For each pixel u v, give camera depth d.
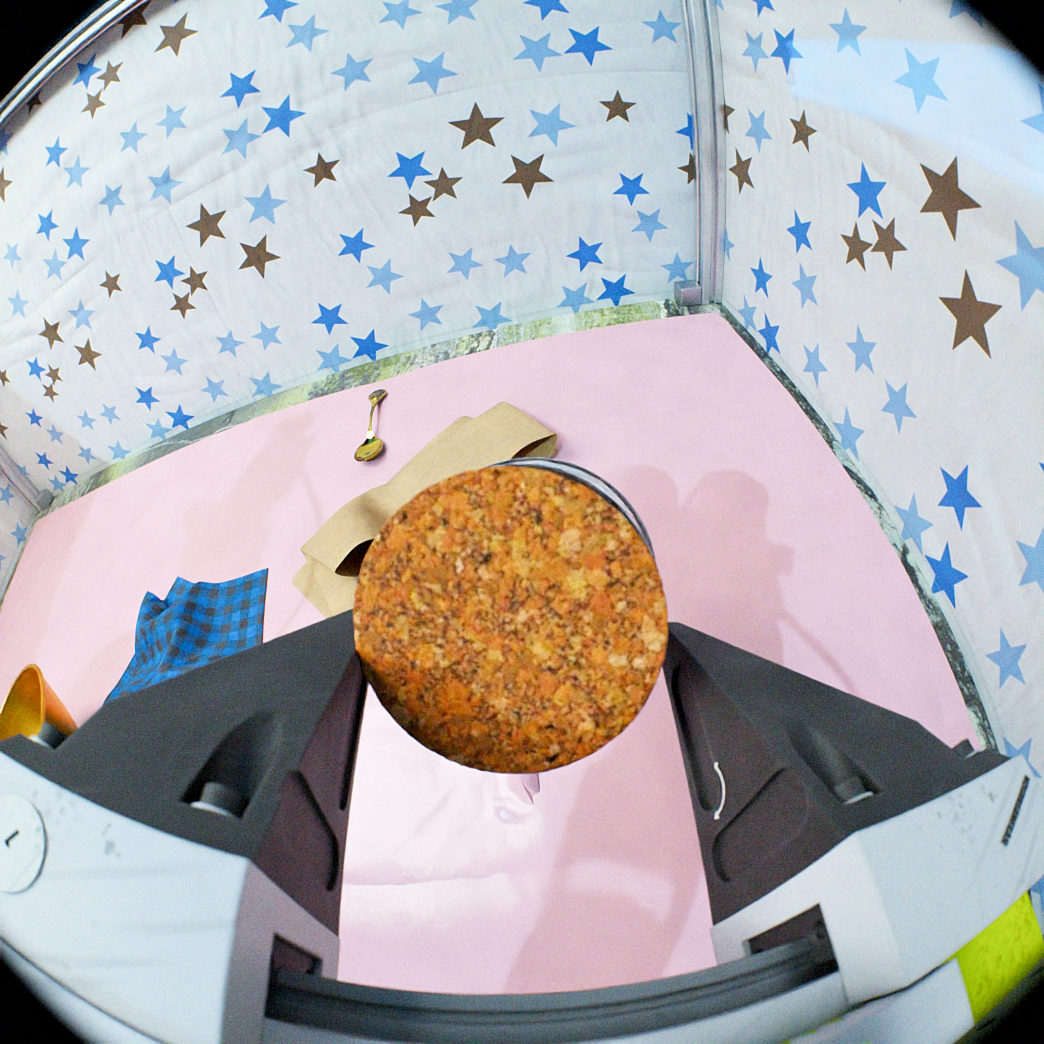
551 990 0.191
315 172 0.393
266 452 0.525
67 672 0.372
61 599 0.447
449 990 0.195
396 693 0.075
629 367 0.506
